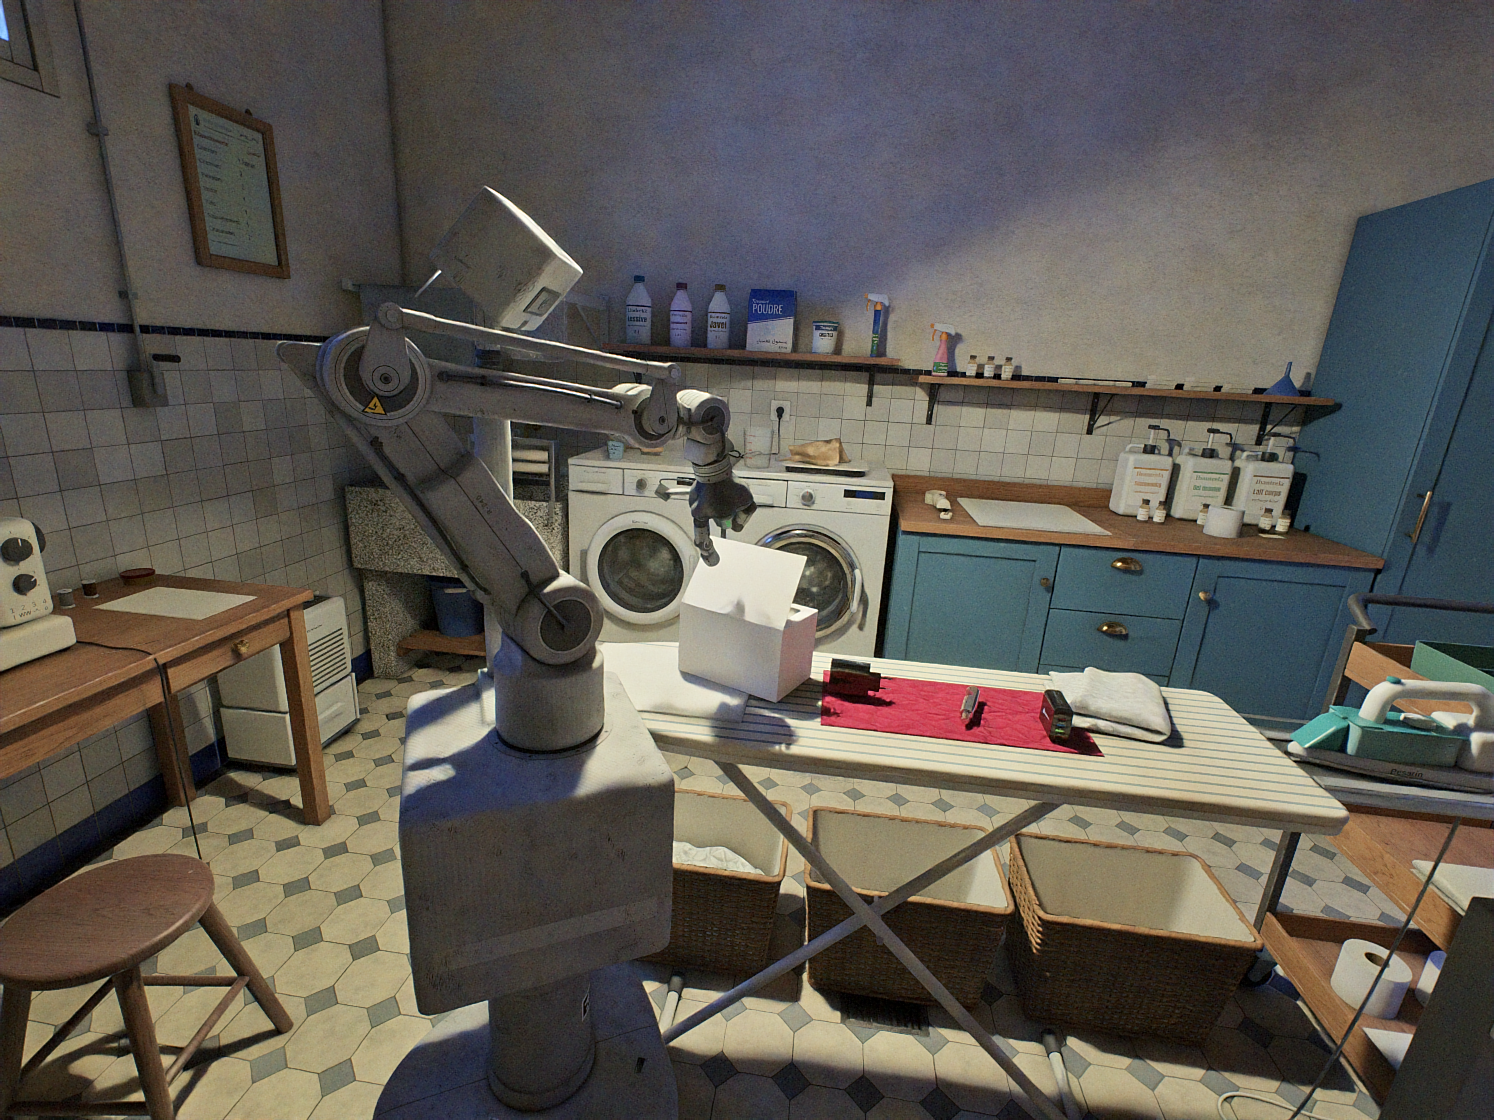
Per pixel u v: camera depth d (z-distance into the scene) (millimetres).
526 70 2838
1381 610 2385
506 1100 1103
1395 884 1308
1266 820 938
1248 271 2696
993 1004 1640
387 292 2673
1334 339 2669
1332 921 1643
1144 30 2533
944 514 2569
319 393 795
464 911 845
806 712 1120
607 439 3212
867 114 2722
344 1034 1484
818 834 1820
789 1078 1444
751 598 1150
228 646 1734
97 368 1872
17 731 1294
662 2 2710
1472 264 2107
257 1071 1400
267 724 2290
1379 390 2425
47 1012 1497
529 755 941
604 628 2823
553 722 935
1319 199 2603
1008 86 2635
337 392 713
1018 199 2733
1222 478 2726
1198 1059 1533
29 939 1140
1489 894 1230
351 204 2768
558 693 927
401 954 1687
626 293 3026
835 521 2577
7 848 1759
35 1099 1327
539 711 928
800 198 2834
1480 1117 1025
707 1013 1438
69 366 1803
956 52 2628
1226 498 2843
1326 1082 1497
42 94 1694
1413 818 1550
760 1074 1449
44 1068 1383
